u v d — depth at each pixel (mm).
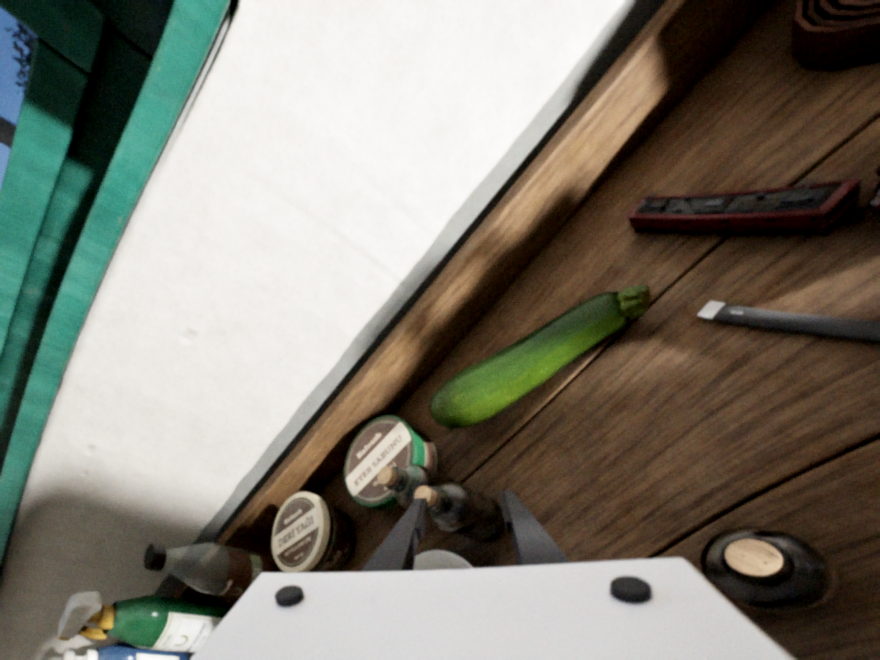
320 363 465
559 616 61
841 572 188
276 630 77
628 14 286
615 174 334
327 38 260
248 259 366
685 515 240
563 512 308
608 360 306
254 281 383
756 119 266
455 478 403
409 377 461
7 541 508
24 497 505
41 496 507
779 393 220
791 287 228
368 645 67
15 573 600
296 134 301
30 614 686
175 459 516
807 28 240
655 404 271
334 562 475
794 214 221
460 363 434
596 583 65
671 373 266
